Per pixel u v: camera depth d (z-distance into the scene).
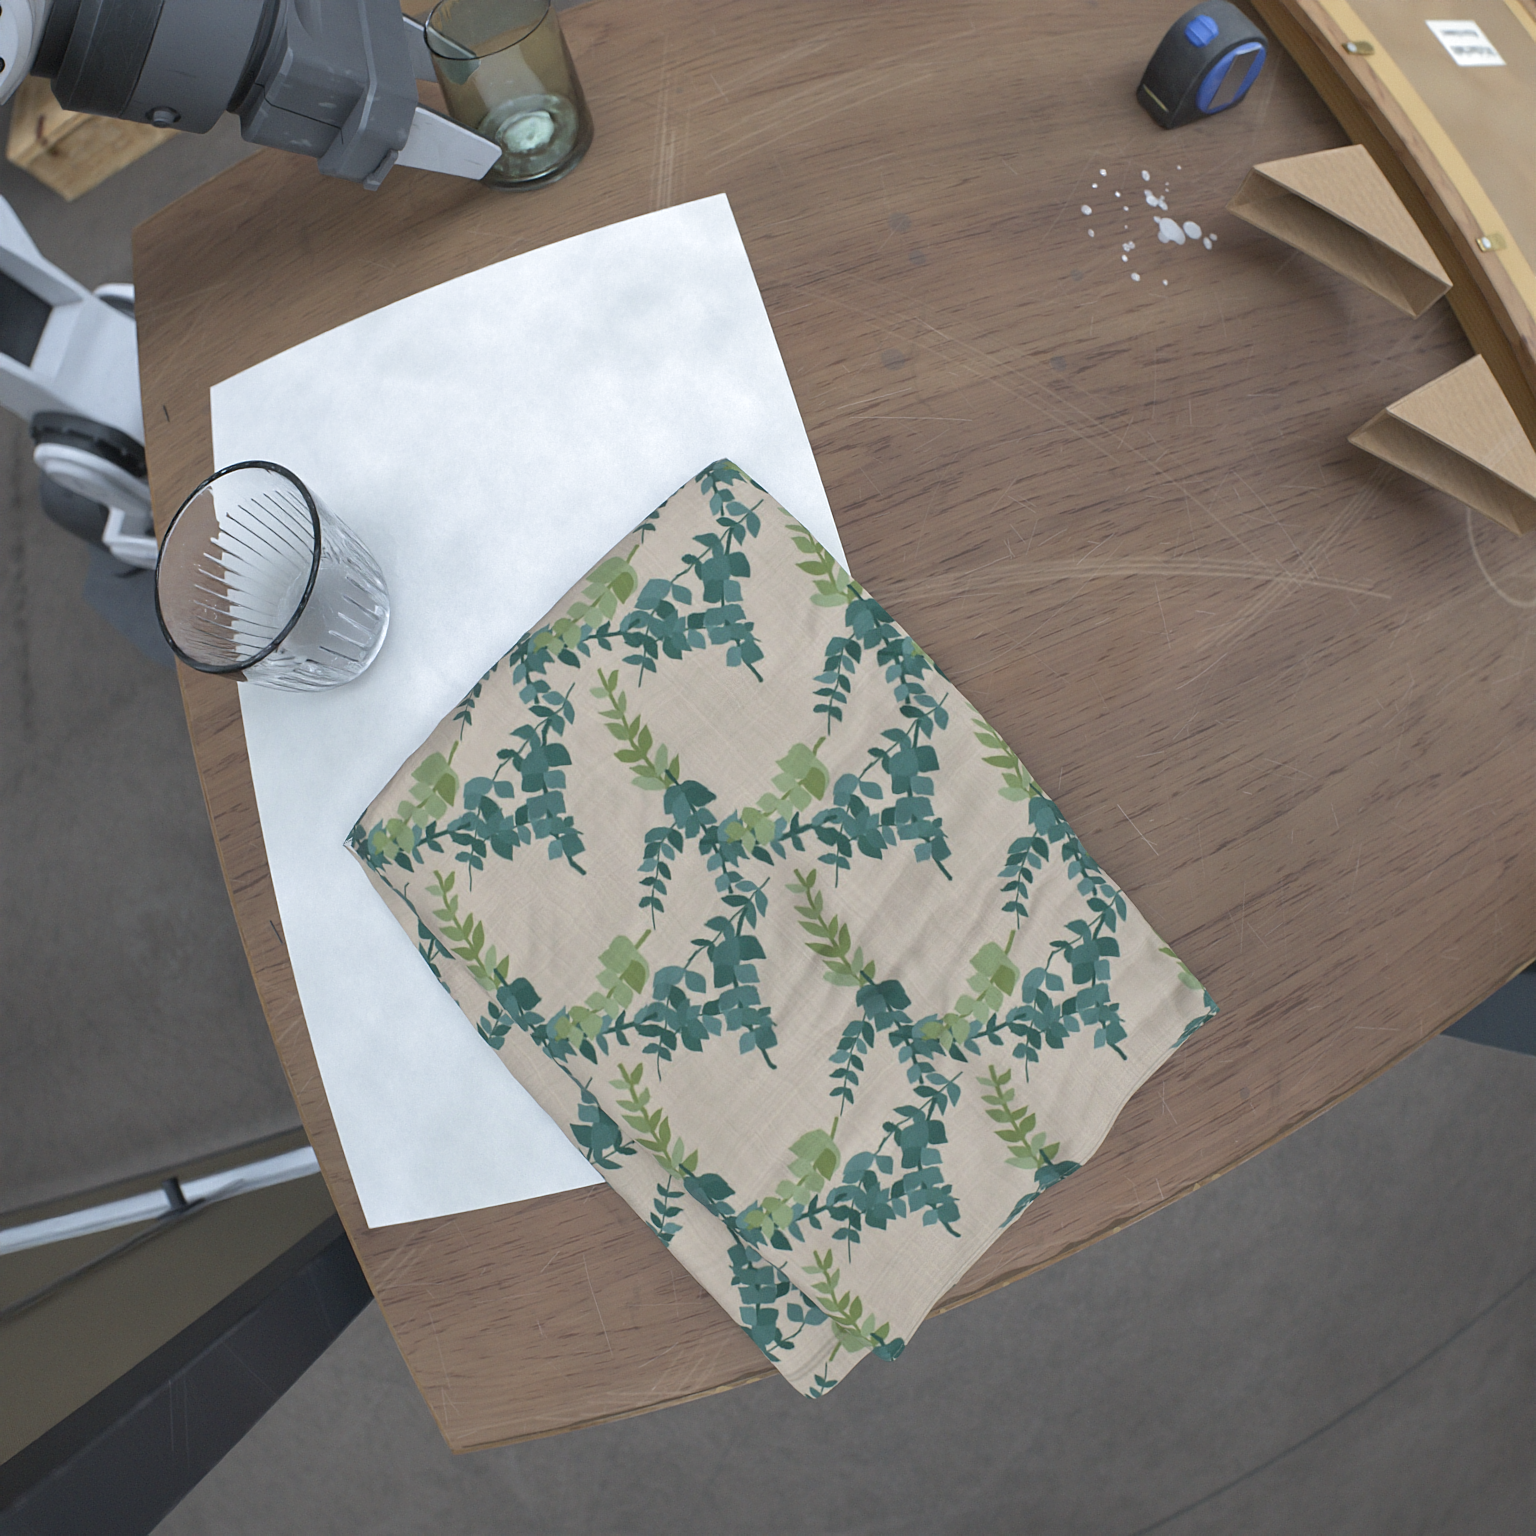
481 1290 0.350
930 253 0.394
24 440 1.363
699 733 0.351
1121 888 0.363
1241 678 0.371
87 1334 0.313
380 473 0.386
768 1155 0.341
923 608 0.376
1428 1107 1.200
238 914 0.368
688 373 0.388
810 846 0.345
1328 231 0.357
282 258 0.402
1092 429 0.383
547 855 0.359
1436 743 0.367
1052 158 0.399
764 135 0.402
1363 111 0.380
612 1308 0.349
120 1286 0.398
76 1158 1.225
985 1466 1.160
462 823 0.356
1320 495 0.379
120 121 1.307
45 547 1.337
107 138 1.329
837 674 0.364
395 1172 0.355
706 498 0.363
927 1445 1.167
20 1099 1.236
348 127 0.298
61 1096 1.237
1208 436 0.383
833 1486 1.162
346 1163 0.356
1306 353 0.387
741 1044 0.351
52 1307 0.375
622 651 0.354
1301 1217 1.190
